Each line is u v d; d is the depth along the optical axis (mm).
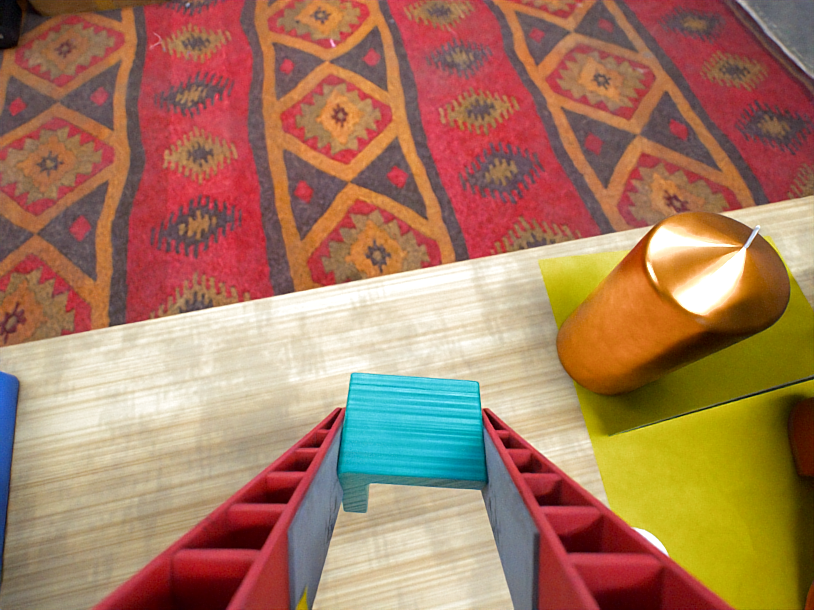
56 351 325
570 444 297
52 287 1179
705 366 321
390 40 1633
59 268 1203
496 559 268
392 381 128
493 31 1657
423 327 334
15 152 1388
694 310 195
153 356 324
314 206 1296
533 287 349
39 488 285
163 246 1238
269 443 297
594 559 62
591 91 1517
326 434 117
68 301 1161
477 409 123
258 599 58
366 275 1196
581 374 302
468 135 1424
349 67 1566
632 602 61
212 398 310
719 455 294
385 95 1503
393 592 260
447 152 1393
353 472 110
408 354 325
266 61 1581
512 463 95
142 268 1206
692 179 1347
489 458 110
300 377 317
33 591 260
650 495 283
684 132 1430
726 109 1475
